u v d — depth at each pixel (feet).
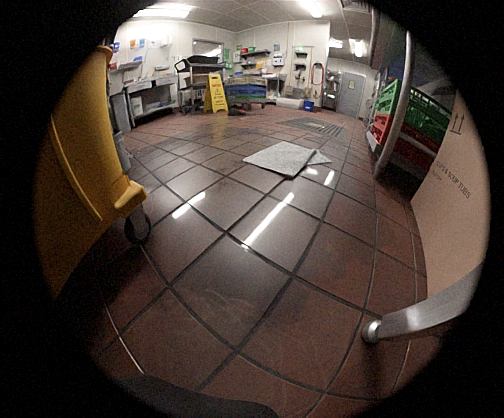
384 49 1.046
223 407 0.165
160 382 0.204
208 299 0.637
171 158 1.863
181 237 0.910
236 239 0.942
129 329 0.388
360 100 13.063
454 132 0.416
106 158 0.428
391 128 1.187
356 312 0.567
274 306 0.640
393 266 0.748
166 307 0.558
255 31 6.499
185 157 1.863
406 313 0.277
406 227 1.033
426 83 1.069
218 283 0.711
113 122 5.014
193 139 2.505
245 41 7.615
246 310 0.614
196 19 3.670
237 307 0.623
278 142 2.364
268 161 1.735
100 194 0.438
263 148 2.104
